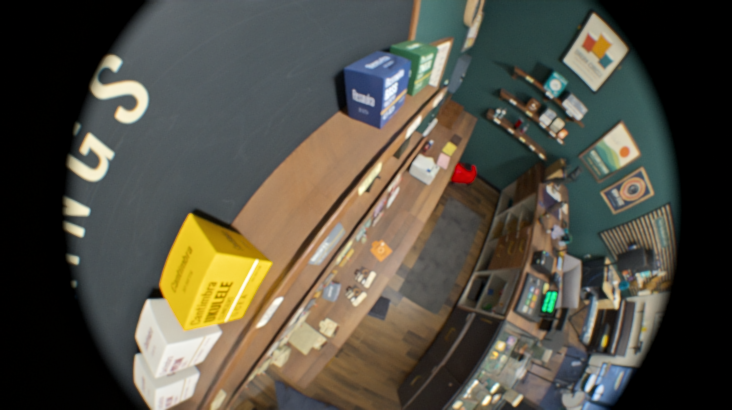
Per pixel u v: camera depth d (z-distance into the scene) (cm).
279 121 22.3
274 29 11.3
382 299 180.5
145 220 9.0
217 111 12.9
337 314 98.9
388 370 150.6
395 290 186.8
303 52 17.0
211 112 12.3
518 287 99.8
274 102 19.3
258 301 20.0
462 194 232.4
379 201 46.3
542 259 94.3
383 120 29.8
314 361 85.6
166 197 11.3
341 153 28.9
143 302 8.8
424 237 209.6
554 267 103.2
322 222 24.6
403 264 197.6
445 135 154.2
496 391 125.0
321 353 88.3
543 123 105.6
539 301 85.5
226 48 8.8
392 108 30.0
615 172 64.6
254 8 7.4
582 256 166.1
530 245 111.7
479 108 156.6
